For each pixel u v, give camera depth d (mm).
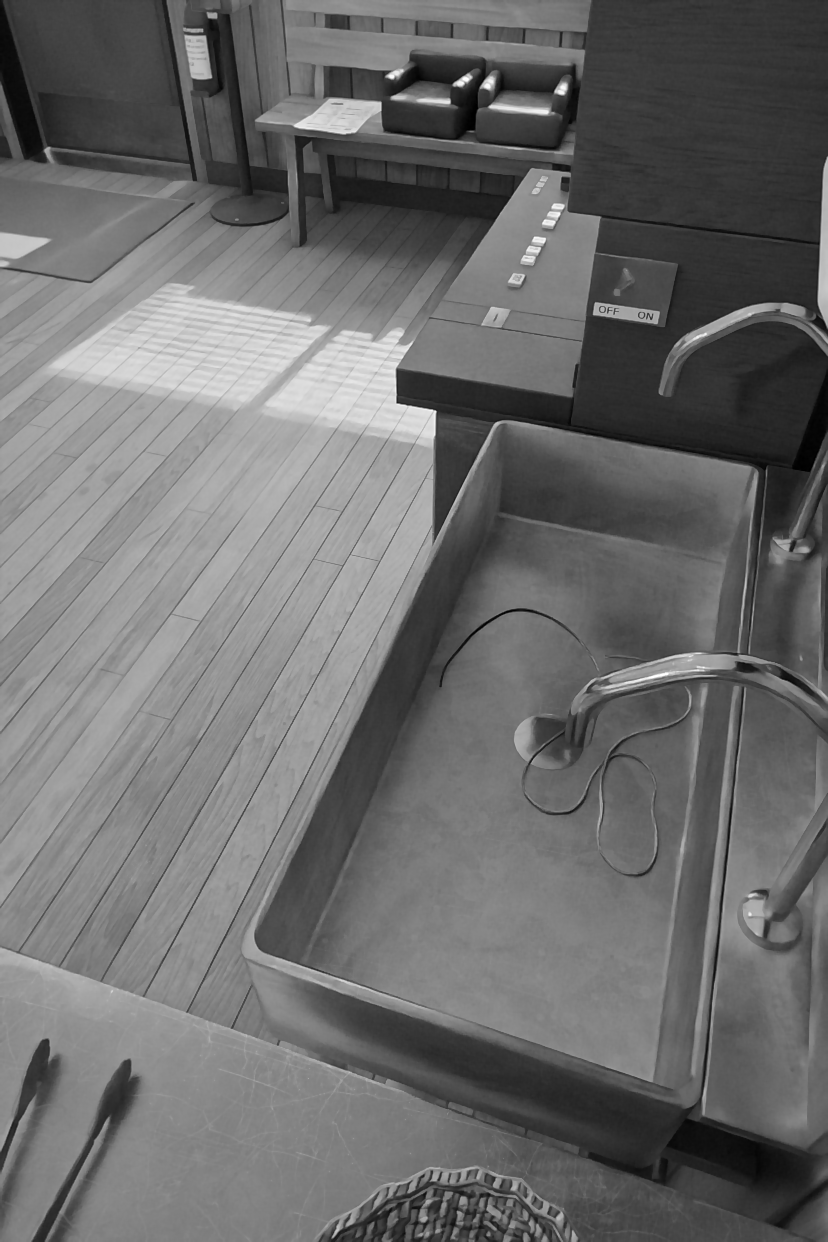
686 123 944
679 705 1064
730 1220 551
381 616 2132
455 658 1119
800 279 1014
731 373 1116
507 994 826
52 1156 577
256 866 1672
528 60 3144
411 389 1285
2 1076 611
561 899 891
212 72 3659
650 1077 774
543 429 1196
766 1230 548
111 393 2836
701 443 1196
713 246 1020
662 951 854
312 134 3290
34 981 657
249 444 2635
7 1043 627
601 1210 555
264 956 690
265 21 3545
